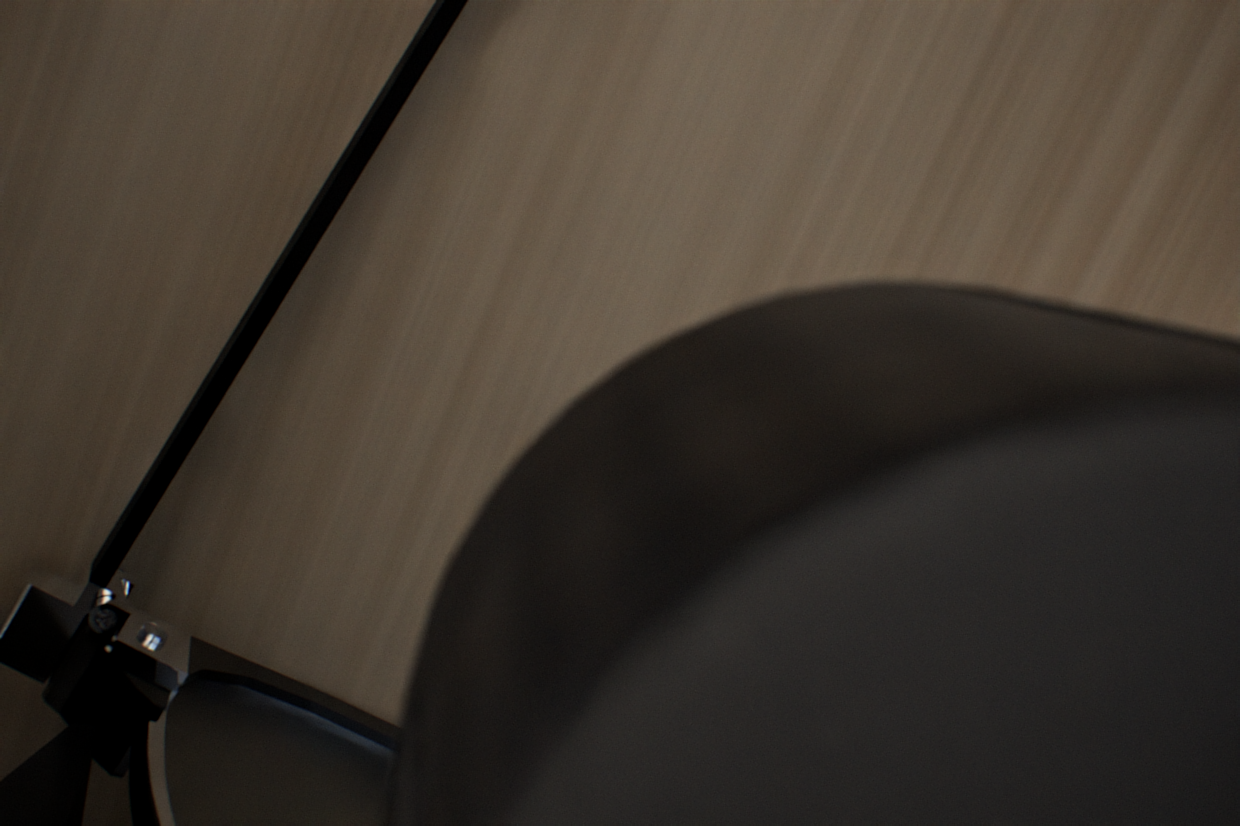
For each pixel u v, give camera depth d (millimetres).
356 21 178
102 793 204
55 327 187
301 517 194
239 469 192
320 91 180
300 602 197
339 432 191
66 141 181
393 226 184
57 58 179
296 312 187
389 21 178
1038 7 178
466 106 181
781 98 181
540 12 178
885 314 50
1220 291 187
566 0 178
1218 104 181
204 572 196
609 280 186
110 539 188
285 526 194
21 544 195
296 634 198
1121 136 182
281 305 187
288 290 179
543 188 183
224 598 197
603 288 186
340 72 180
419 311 187
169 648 189
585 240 185
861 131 182
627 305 187
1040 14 178
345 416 190
